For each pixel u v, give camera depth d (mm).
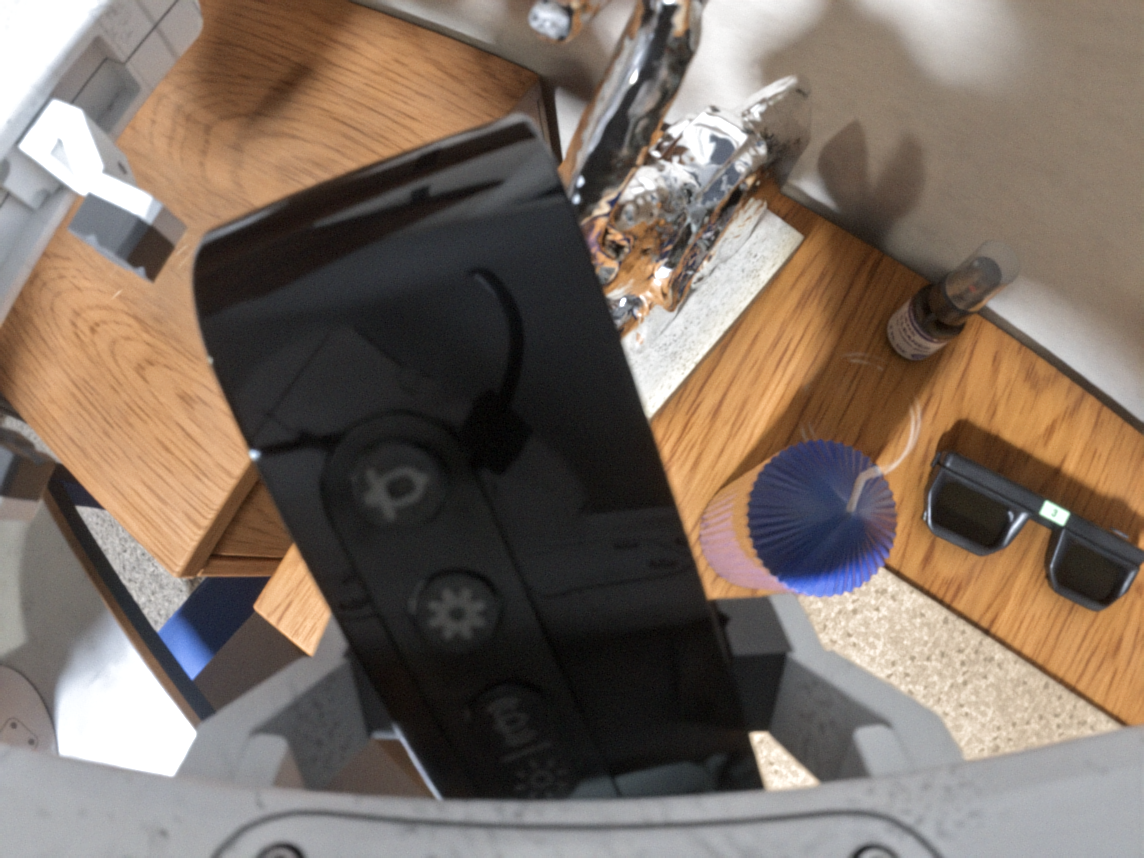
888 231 389
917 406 363
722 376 376
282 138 438
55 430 407
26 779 57
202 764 71
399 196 71
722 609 104
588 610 81
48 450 1283
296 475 73
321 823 58
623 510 79
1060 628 327
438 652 80
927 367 367
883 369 369
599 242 175
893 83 284
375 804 61
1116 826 51
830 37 283
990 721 317
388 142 428
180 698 458
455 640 79
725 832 57
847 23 269
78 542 495
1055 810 54
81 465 399
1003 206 305
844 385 369
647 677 85
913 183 338
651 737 87
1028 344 387
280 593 370
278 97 448
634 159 148
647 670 85
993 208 311
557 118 506
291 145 436
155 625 1180
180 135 451
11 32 114
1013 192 292
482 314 72
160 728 444
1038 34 208
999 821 54
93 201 116
